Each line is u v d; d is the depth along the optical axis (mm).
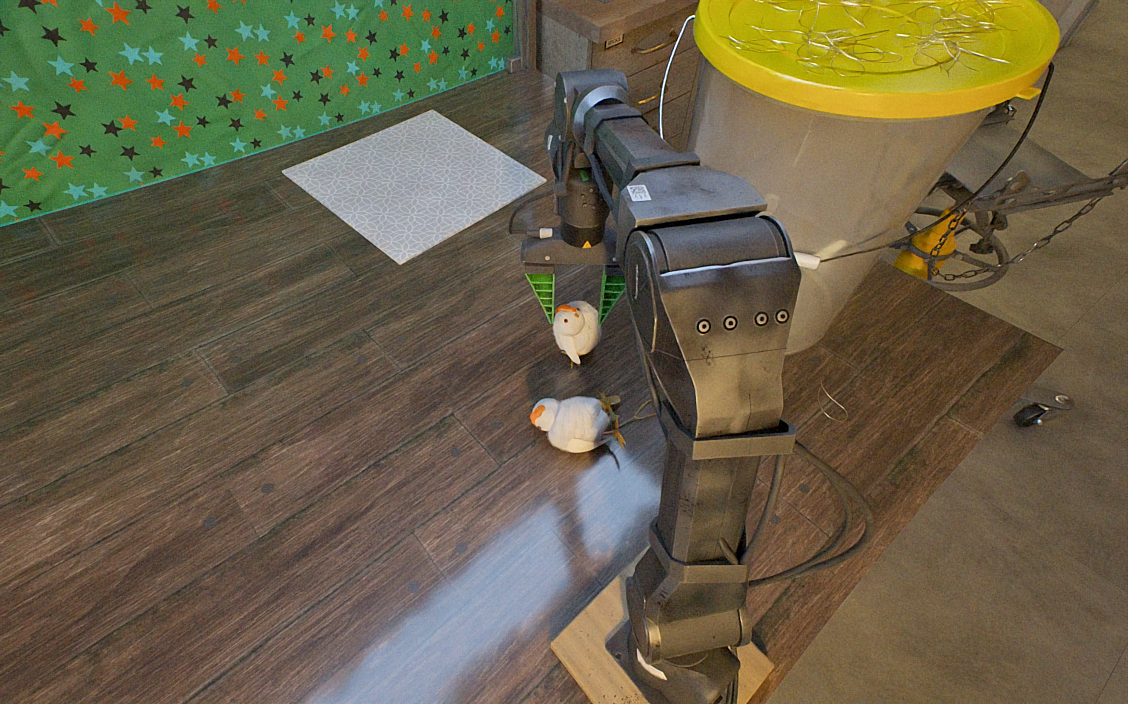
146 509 672
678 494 375
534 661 581
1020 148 1461
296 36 1048
